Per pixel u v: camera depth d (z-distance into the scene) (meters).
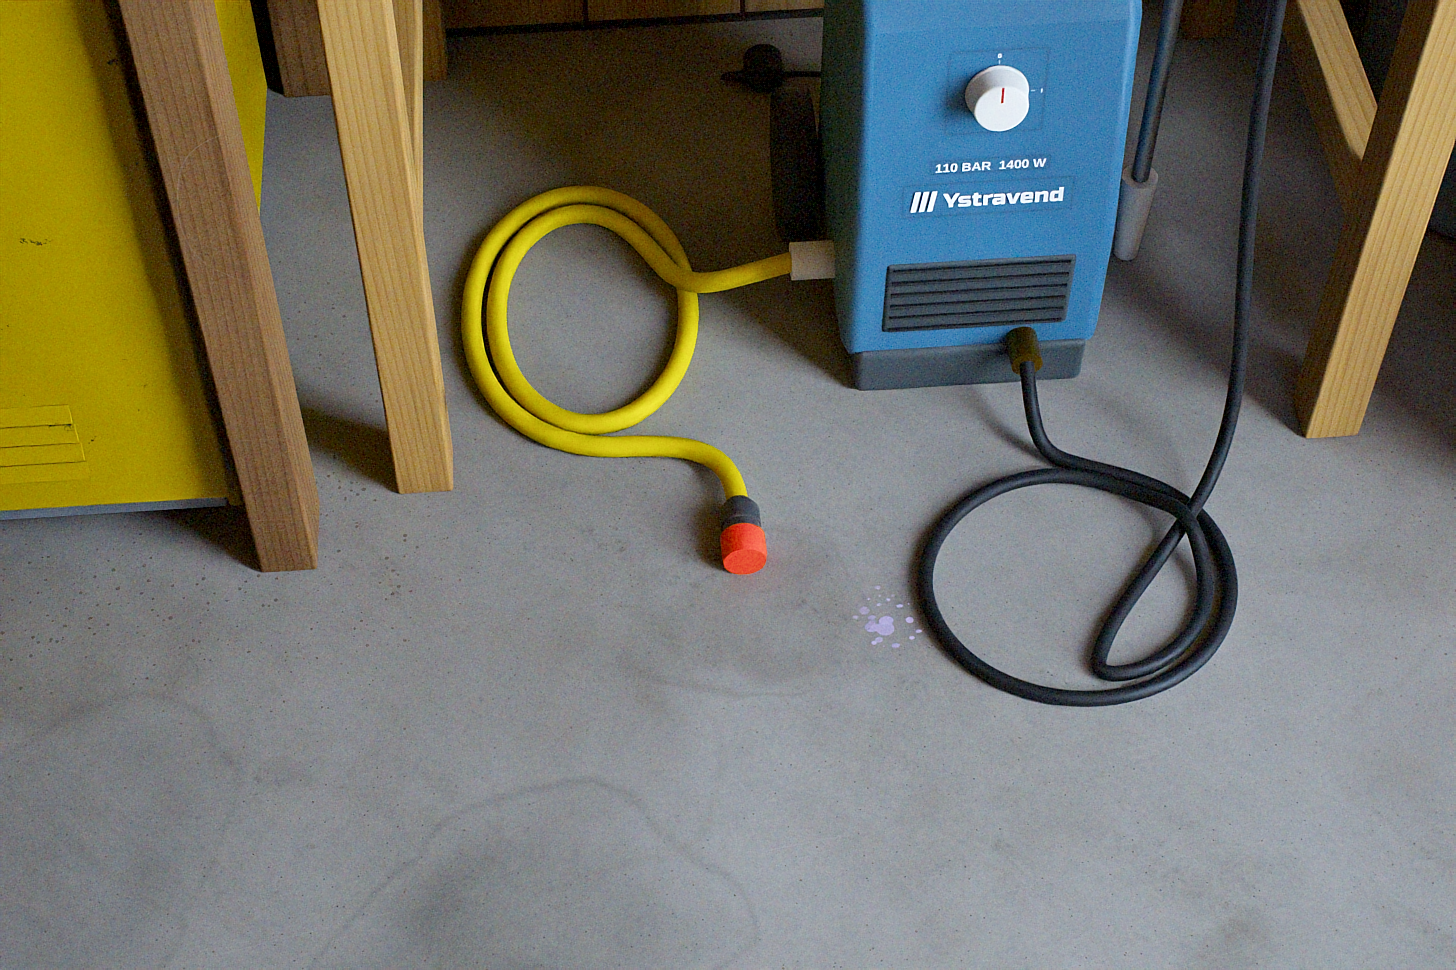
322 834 1.732
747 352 2.014
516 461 1.944
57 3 1.454
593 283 2.065
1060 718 1.786
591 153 2.164
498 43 2.257
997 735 1.777
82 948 1.677
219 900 1.699
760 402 1.980
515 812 1.741
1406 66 1.654
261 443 1.752
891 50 1.733
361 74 1.573
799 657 1.822
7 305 1.657
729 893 1.699
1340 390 1.901
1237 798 1.742
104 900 1.700
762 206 2.120
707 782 1.755
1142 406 1.972
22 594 1.867
